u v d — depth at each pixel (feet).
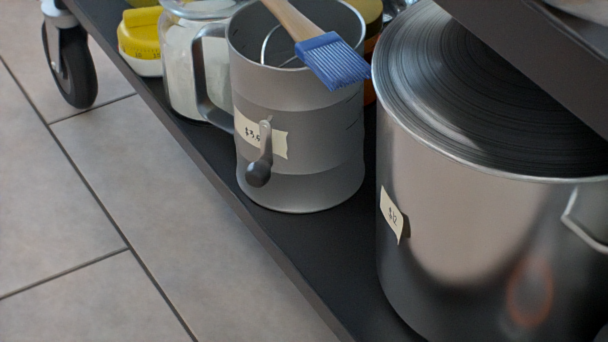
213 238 4.343
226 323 4.029
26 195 4.544
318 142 3.208
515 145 2.522
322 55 3.028
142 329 4.017
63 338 3.992
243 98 3.183
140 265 4.254
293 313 4.057
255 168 3.132
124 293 4.145
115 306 4.099
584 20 1.741
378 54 2.813
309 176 3.275
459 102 2.607
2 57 5.250
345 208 3.368
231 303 4.098
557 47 1.764
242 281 4.176
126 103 4.966
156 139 4.781
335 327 2.985
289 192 3.311
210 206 4.474
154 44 3.774
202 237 4.349
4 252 4.311
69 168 4.659
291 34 3.123
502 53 1.897
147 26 3.825
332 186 3.326
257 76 3.096
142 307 4.093
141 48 3.777
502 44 1.888
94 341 3.980
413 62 2.738
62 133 4.825
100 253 4.297
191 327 4.019
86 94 4.740
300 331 3.995
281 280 4.176
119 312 4.077
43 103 4.980
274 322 4.028
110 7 4.181
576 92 1.761
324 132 3.194
